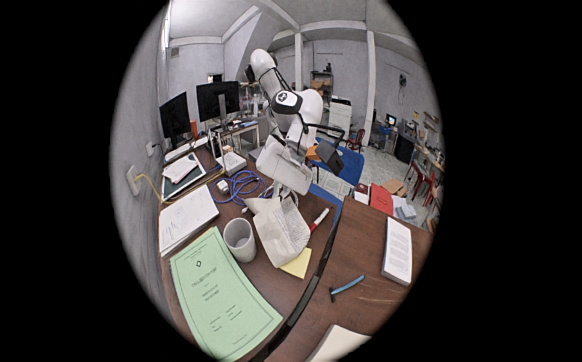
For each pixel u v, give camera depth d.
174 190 0.411
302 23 2.645
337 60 3.242
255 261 0.241
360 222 0.299
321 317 0.114
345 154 0.717
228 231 0.242
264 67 0.384
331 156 0.191
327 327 0.089
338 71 3.416
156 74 0.627
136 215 0.132
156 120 0.713
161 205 0.326
